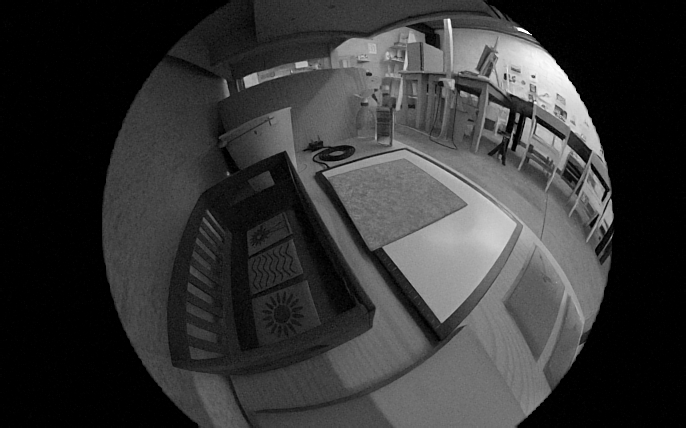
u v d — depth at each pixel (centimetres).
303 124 52.7
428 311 16.4
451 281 18.5
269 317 17.0
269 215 31.9
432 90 112.0
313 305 18.4
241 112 36.6
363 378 12.3
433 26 130.6
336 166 43.5
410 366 12.5
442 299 17.1
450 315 15.4
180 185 18.7
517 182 77.0
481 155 107.0
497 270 18.1
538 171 99.9
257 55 38.2
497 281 17.8
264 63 44.7
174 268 8.7
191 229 14.5
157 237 10.1
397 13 13.1
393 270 20.9
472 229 24.2
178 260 9.9
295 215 31.2
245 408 6.3
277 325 16.3
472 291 16.9
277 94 39.3
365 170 39.9
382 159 44.7
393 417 6.9
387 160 44.0
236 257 24.5
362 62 215.5
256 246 25.8
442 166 41.0
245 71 42.3
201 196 19.3
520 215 54.4
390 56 204.5
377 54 207.7
